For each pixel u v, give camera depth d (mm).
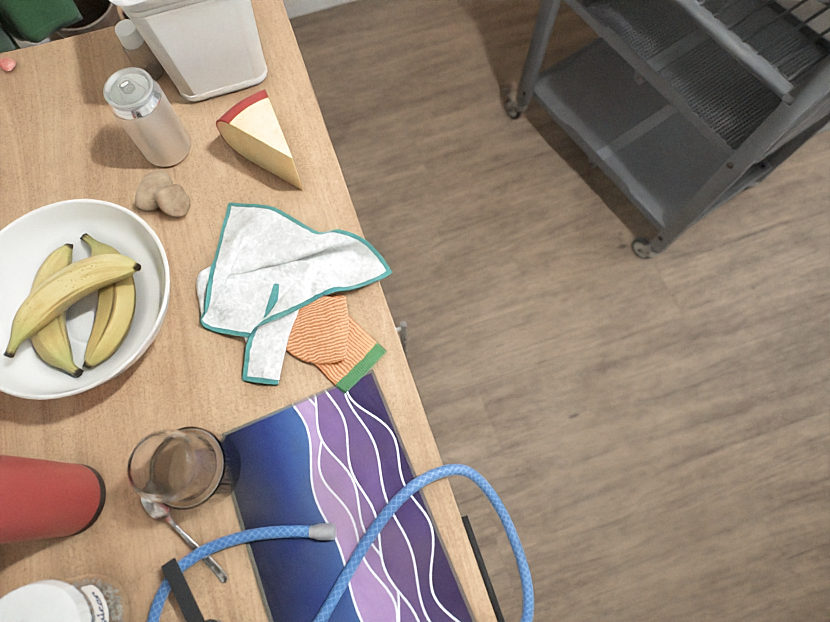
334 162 775
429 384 1575
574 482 1483
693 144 1664
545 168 1806
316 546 608
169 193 723
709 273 1675
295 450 642
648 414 1539
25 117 808
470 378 1579
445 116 1880
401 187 1792
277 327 682
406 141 1850
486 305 1652
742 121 1268
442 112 1885
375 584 595
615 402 1551
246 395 667
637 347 1602
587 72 1766
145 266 687
